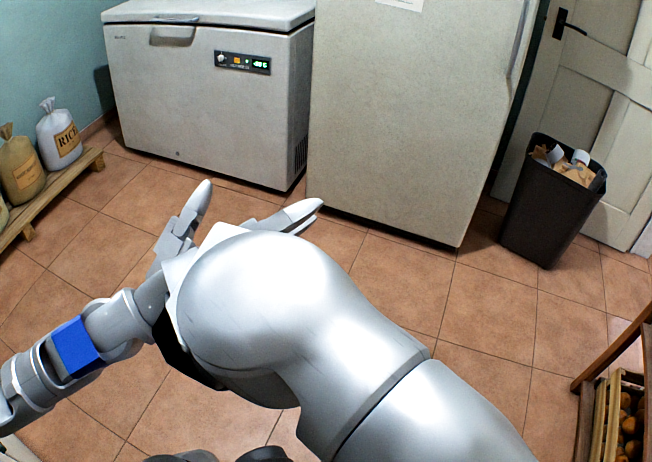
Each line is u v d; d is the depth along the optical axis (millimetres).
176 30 1477
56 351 293
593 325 1496
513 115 1834
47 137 1686
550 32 1357
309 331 157
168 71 1640
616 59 1264
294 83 1551
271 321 158
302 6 1433
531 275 1684
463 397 140
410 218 1669
